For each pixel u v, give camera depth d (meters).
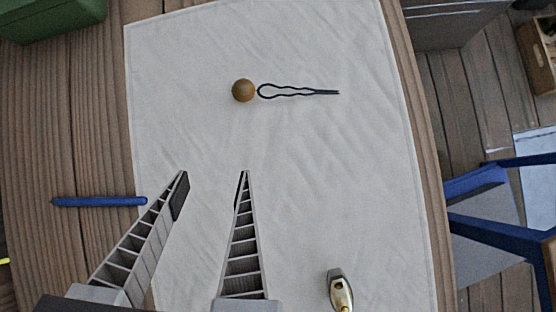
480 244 0.897
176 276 0.341
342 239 0.331
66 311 0.090
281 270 0.333
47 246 0.359
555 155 0.722
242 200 0.178
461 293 1.115
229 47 0.363
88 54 0.381
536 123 1.154
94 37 0.382
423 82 1.213
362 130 0.341
